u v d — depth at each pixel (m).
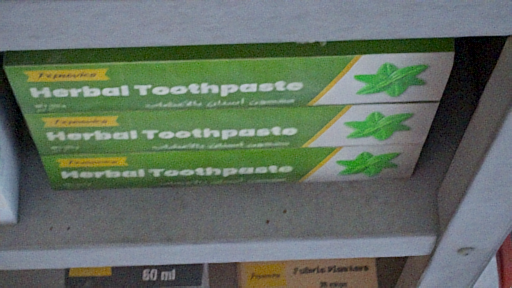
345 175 0.576
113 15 0.360
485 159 0.476
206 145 0.534
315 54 0.458
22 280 0.819
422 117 0.515
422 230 0.573
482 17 0.371
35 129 0.511
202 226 0.573
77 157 0.541
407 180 0.584
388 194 0.581
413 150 0.550
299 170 0.566
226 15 0.363
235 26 0.370
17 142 0.576
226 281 0.821
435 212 0.577
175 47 0.459
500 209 0.533
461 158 0.517
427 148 0.592
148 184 0.576
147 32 0.371
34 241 0.569
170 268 0.680
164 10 0.359
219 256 0.590
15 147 0.570
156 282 0.676
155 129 0.514
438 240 0.578
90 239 0.570
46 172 0.584
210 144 0.533
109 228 0.572
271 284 0.696
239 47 0.459
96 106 0.490
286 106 0.500
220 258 0.594
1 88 0.537
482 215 0.539
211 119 0.507
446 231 0.561
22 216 0.574
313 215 0.576
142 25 0.367
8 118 0.553
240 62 0.459
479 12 0.368
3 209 0.551
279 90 0.483
